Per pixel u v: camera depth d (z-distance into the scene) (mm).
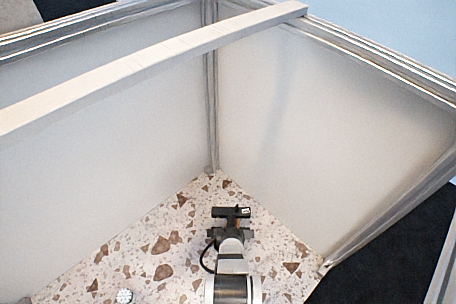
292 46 463
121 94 532
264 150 723
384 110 393
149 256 781
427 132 355
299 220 786
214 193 957
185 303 693
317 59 439
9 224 489
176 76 622
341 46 368
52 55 382
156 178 809
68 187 559
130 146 642
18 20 355
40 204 523
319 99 484
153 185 818
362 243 565
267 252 813
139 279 730
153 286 719
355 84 409
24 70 363
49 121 198
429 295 148
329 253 757
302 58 462
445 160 327
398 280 1518
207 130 859
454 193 2006
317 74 456
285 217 844
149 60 249
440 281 149
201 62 658
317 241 772
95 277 720
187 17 540
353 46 348
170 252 796
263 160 755
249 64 578
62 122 462
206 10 538
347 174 531
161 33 517
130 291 664
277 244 833
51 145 470
